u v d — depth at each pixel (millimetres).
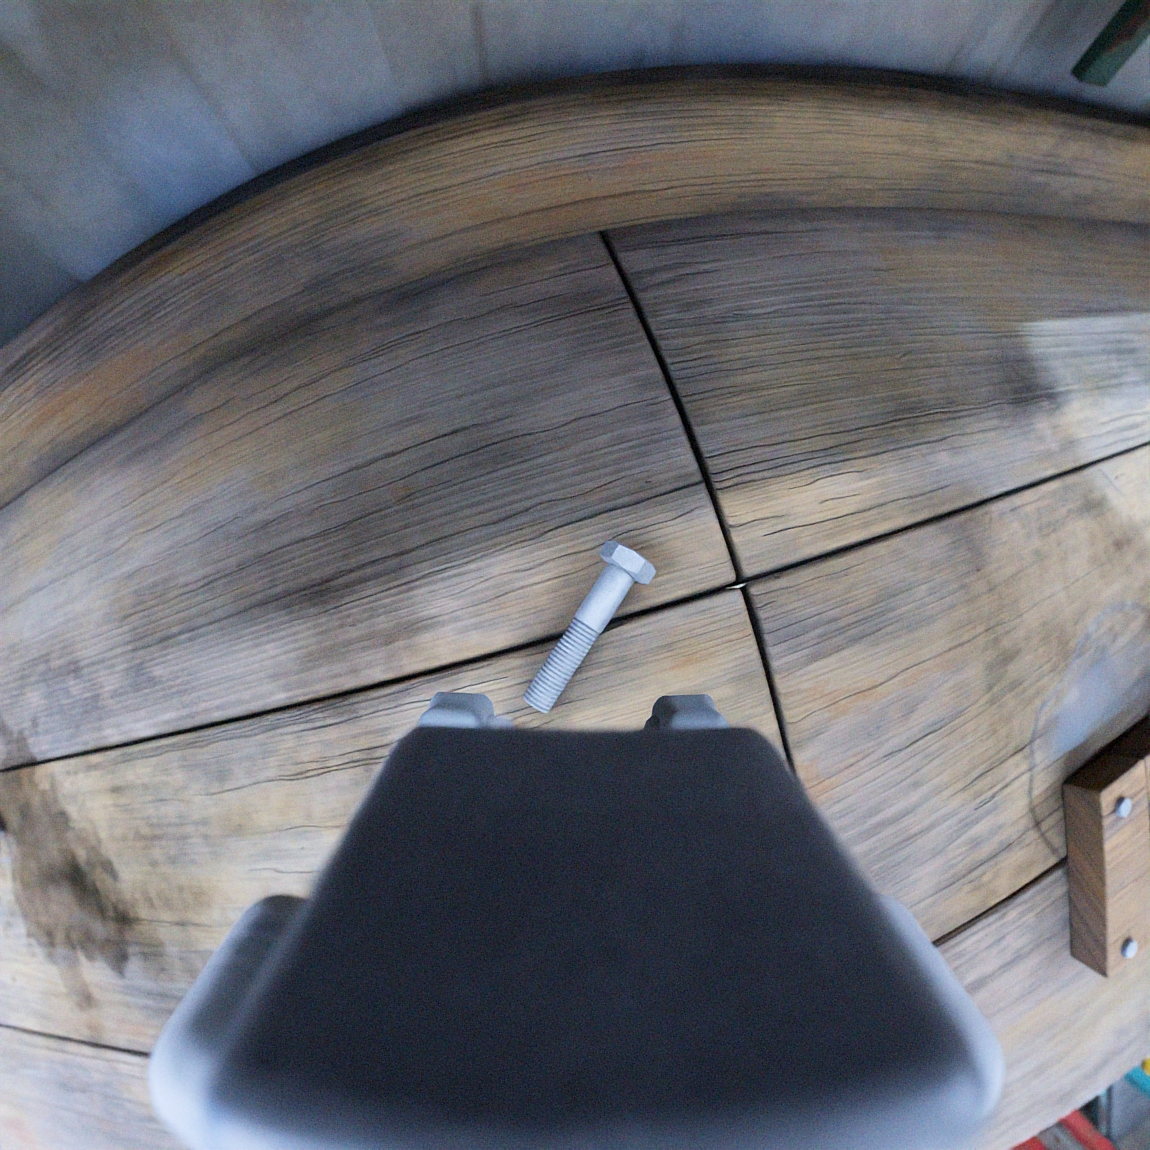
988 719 187
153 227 175
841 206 229
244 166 150
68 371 173
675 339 221
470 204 192
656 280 227
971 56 158
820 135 175
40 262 151
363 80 133
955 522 202
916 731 190
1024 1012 158
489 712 117
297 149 153
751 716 196
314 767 200
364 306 234
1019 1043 154
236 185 160
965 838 180
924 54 142
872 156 188
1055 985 158
